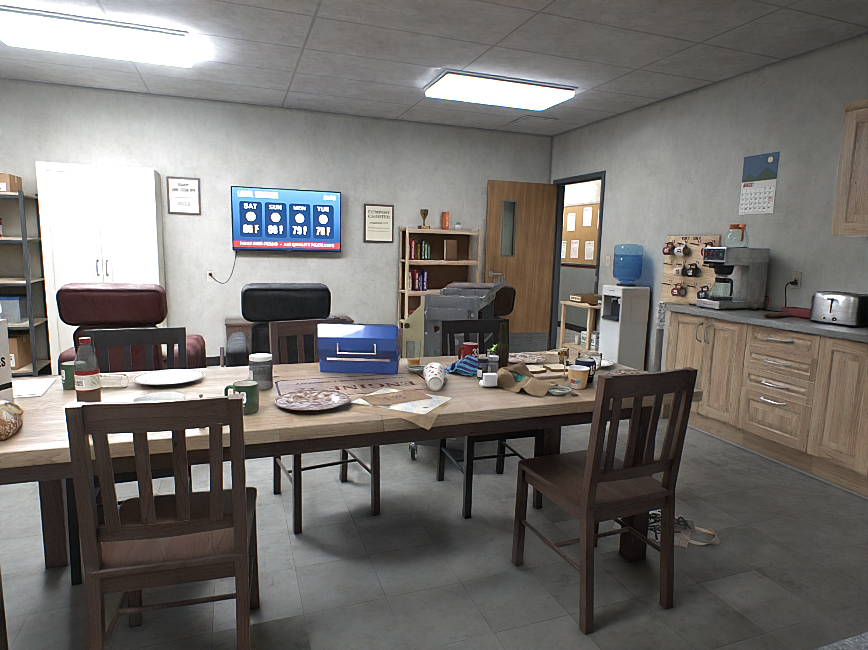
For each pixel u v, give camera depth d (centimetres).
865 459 298.4
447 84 451.3
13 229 510.0
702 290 462.6
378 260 632.8
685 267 483.4
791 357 336.7
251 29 364.2
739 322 370.8
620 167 568.3
